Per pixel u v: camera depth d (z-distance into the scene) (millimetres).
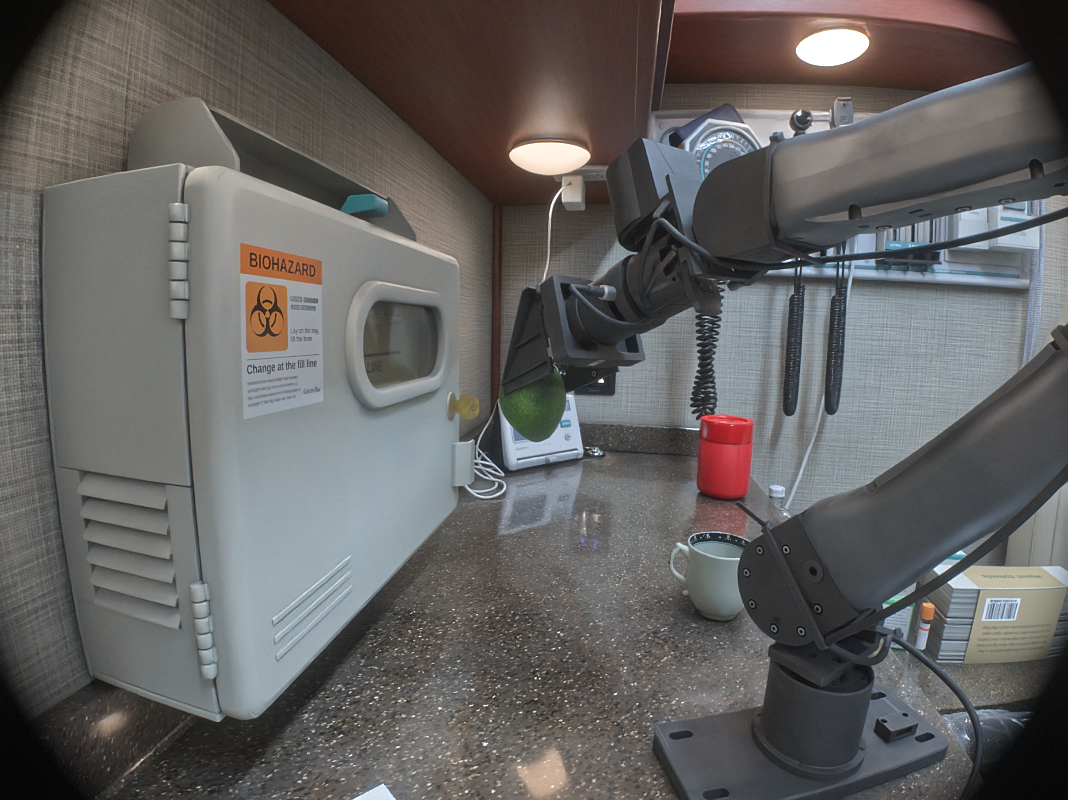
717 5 767
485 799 274
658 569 569
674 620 466
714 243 334
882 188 235
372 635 432
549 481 888
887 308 1001
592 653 417
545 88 554
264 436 245
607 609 485
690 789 269
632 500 799
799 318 978
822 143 258
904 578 232
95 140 255
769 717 296
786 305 1039
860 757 274
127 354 224
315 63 457
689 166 397
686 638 437
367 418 348
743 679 380
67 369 233
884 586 238
